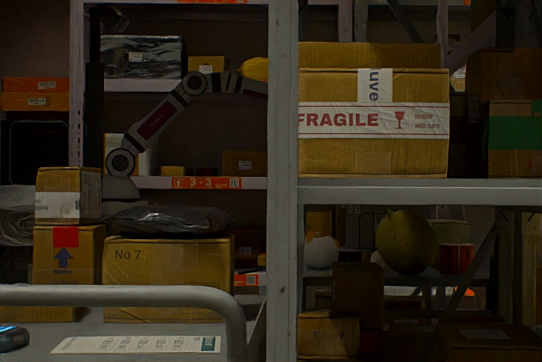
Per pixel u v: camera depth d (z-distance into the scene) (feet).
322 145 4.630
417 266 8.751
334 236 18.619
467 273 8.168
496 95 5.390
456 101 5.990
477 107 5.498
